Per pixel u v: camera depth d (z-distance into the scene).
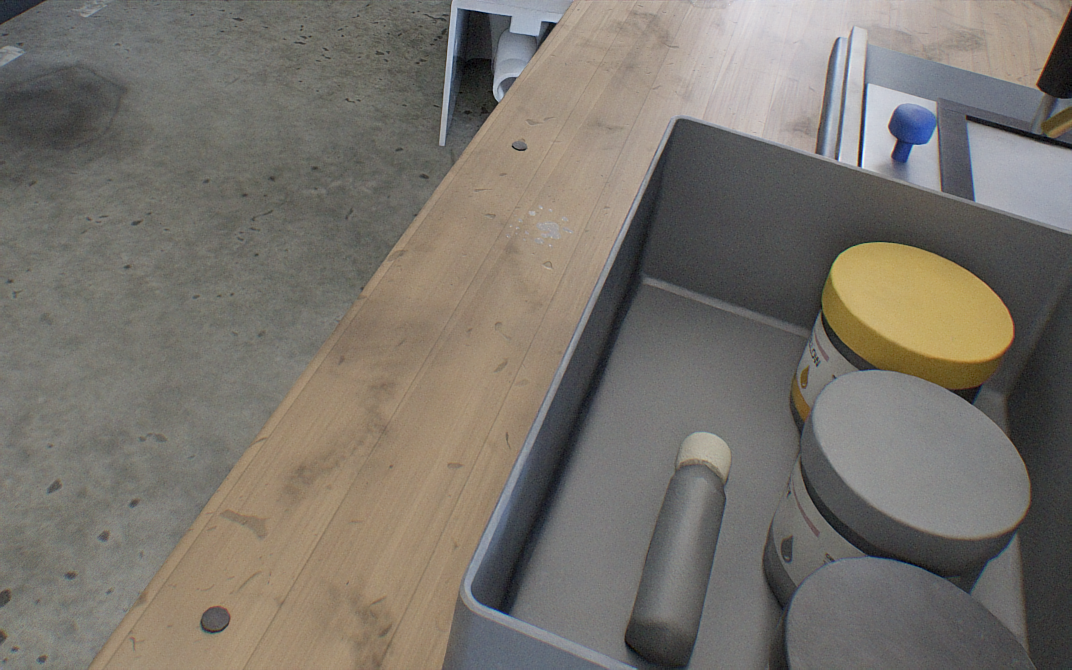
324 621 0.394
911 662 0.323
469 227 0.612
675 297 0.580
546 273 0.587
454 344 0.529
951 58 0.922
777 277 0.563
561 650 0.284
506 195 0.645
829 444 0.395
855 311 0.466
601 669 0.282
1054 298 0.516
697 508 0.429
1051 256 0.510
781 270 0.560
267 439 0.461
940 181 0.663
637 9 0.909
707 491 0.439
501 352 0.529
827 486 0.390
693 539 0.416
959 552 0.371
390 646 0.389
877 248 0.510
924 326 0.464
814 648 0.323
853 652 0.323
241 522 0.424
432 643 0.393
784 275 0.561
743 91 0.809
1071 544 0.413
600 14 0.889
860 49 0.818
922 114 0.659
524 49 2.296
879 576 0.349
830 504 0.389
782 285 0.564
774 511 0.465
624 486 0.464
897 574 0.350
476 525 0.440
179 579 0.399
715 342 0.554
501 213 0.629
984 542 0.371
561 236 0.618
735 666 0.399
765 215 0.550
